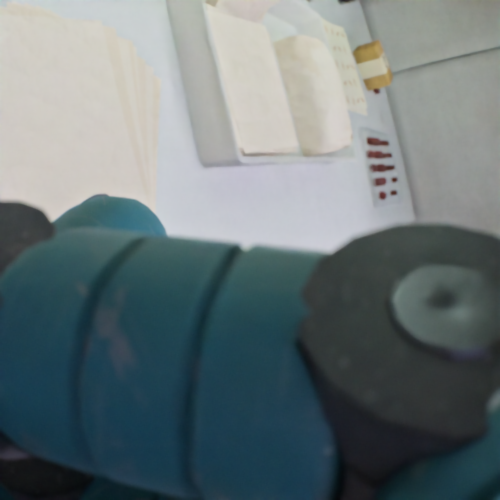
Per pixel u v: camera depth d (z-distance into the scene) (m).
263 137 0.938
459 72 1.999
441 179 2.116
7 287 0.053
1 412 0.051
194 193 0.851
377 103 1.973
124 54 0.744
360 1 2.121
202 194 0.870
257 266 0.053
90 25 0.682
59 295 0.051
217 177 0.917
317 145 1.220
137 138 0.746
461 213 2.098
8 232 0.062
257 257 0.055
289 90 1.215
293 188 1.173
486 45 1.903
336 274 0.050
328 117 1.207
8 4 0.559
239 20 0.938
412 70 2.093
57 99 0.619
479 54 1.943
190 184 0.846
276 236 1.067
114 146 0.700
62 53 0.632
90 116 0.667
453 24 1.951
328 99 1.203
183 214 0.818
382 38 2.109
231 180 0.955
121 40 0.741
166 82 0.830
